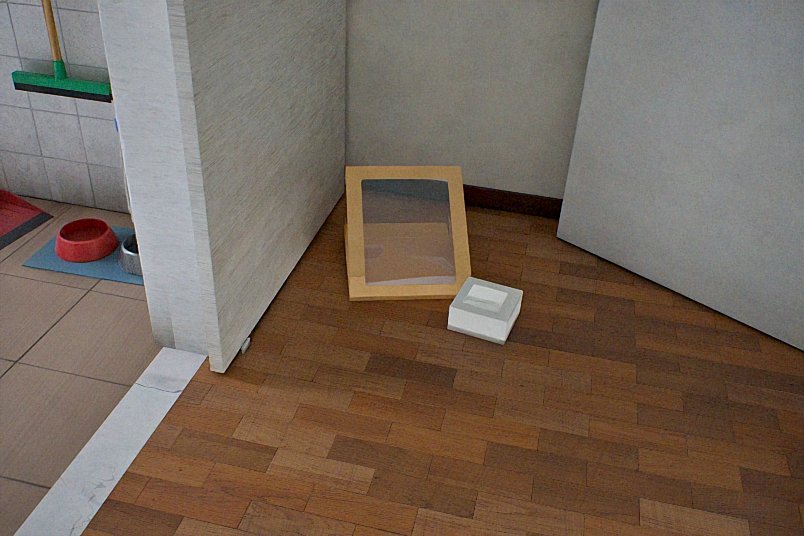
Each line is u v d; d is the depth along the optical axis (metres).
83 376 1.739
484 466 1.573
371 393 1.738
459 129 2.384
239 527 1.418
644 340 1.952
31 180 2.371
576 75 2.211
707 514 1.496
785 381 1.844
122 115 1.512
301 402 1.703
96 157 2.266
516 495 1.513
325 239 2.285
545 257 2.262
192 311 1.752
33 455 1.535
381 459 1.575
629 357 1.892
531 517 1.470
